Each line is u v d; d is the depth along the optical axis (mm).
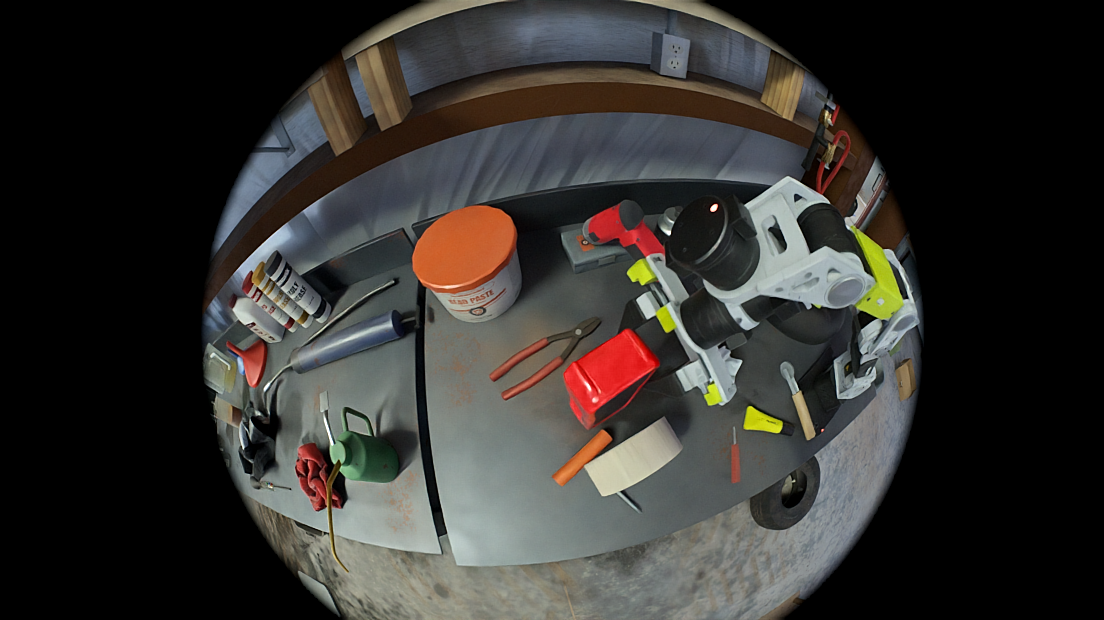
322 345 453
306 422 437
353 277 564
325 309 534
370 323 468
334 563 880
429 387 470
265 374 489
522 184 723
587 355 282
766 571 826
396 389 469
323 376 483
